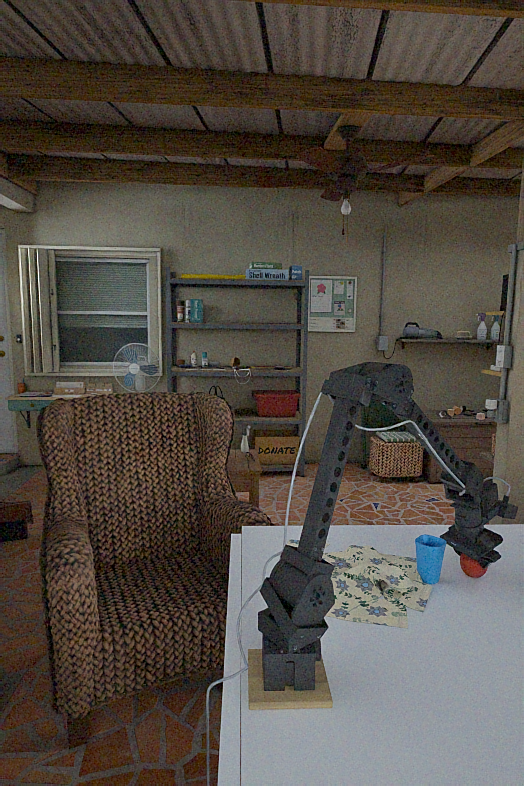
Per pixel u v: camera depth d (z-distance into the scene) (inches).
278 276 169.62
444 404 197.90
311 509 34.03
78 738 64.65
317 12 72.58
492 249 190.59
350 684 33.87
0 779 60.09
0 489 161.94
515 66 87.26
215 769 61.75
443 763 27.87
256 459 118.31
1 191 150.92
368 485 170.90
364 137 126.31
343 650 37.38
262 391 185.68
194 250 182.44
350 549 52.83
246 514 75.68
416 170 156.06
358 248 186.76
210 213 181.03
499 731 30.12
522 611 42.79
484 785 26.57
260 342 188.98
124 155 148.98
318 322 189.00
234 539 56.46
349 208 113.34
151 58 88.12
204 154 125.54
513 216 189.41
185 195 179.51
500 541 46.25
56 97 90.97
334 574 48.47
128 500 86.13
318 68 90.05
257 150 126.35
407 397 36.20
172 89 91.72
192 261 182.93
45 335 176.59
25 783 59.62
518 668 35.67
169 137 124.37
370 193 184.26
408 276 189.64
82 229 178.53
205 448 89.79
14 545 122.05
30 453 188.41
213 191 180.03
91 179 153.72
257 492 111.00
